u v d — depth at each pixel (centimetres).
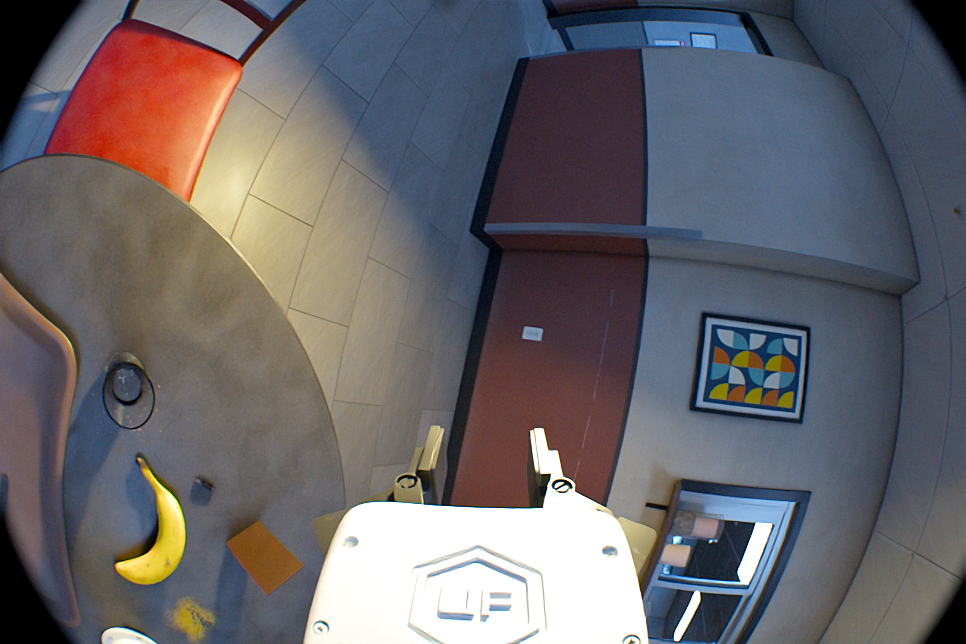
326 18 90.6
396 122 142.6
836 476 108.4
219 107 42.9
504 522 10.7
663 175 162.2
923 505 44.4
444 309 197.1
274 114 89.7
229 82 42.3
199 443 30.0
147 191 21.0
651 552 147.7
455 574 8.7
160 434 25.1
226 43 60.7
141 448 22.4
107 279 18.4
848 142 107.4
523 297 213.5
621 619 6.9
